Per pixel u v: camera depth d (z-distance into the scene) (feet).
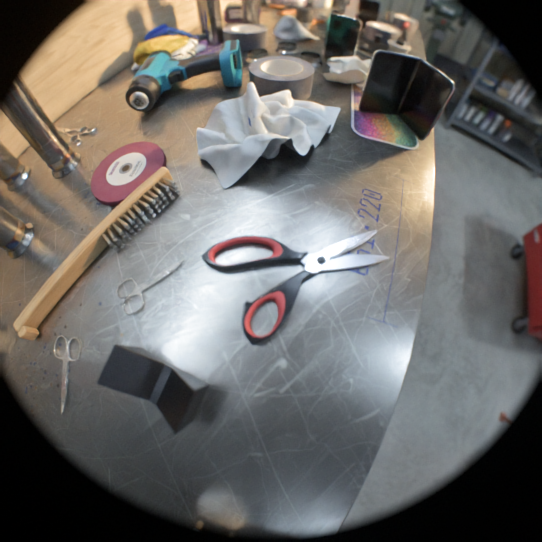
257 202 0.959
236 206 0.949
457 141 5.830
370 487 2.318
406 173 1.059
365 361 0.682
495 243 4.215
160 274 0.797
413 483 2.272
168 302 0.766
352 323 0.741
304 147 1.018
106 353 0.670
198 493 0.480
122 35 1.471
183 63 1.268
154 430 0.568
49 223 0.910
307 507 0.465
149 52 1.443
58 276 0.699
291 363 0.684
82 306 0.741
